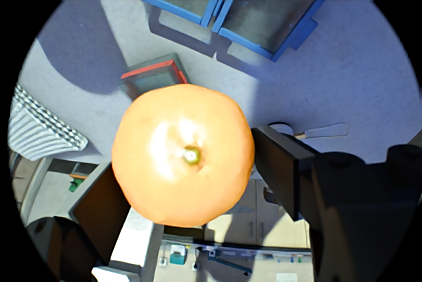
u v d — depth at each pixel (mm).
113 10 119
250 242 1348
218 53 144
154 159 53
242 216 1454
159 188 53
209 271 1719
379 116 179
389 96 155
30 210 2052
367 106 170
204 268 1734
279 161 57
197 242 1333
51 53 150
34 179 2207
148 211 58
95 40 140
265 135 68
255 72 155
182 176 54
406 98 152
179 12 108
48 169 2399
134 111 58
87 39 139
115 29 132
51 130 246
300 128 210
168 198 54
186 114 56
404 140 205
